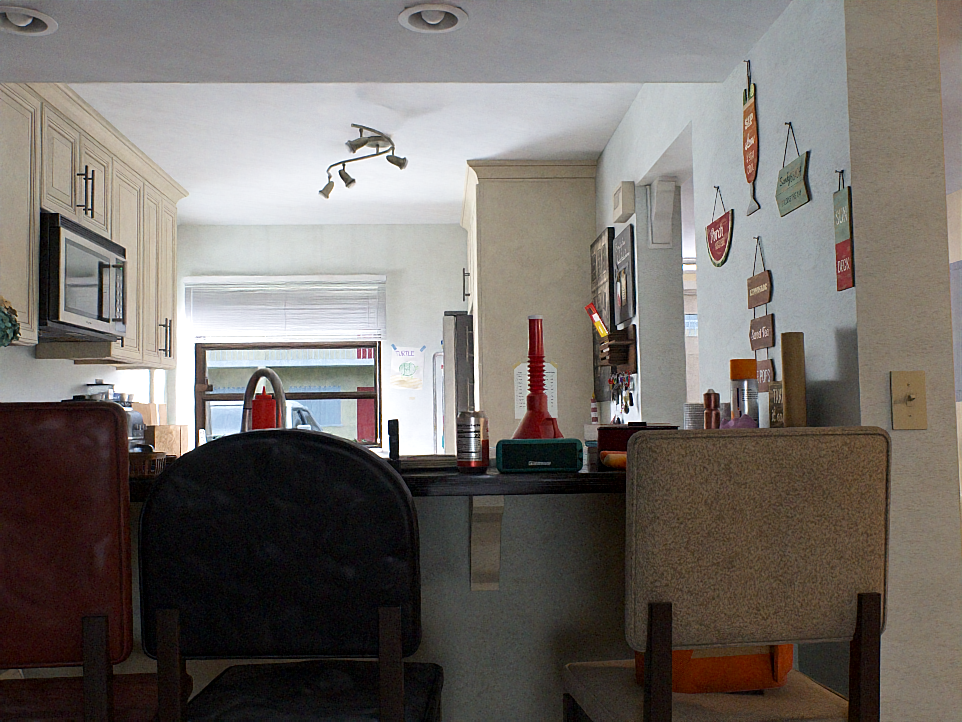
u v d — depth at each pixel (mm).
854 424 1889
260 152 4650
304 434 1282
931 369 1872
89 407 1246
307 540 1287
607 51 2474
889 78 1906
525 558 2191
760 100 2412
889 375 1868
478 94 3857
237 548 1290
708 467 1287
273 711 1383
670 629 1277
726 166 2702
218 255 6364
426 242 6430
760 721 1354
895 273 1881
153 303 4906
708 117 2875
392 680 1286
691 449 1285
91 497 1243
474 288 5294
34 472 1236
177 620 1291
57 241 3524
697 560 1291
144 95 3807
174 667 1292
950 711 1831
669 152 3448
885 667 1831
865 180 1890
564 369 4868
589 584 2194
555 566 2193
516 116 4150
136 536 2156
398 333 6383
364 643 1293
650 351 3912
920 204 1892
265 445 1280
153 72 2574
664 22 2296
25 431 1233
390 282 6403
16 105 3344
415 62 2531
